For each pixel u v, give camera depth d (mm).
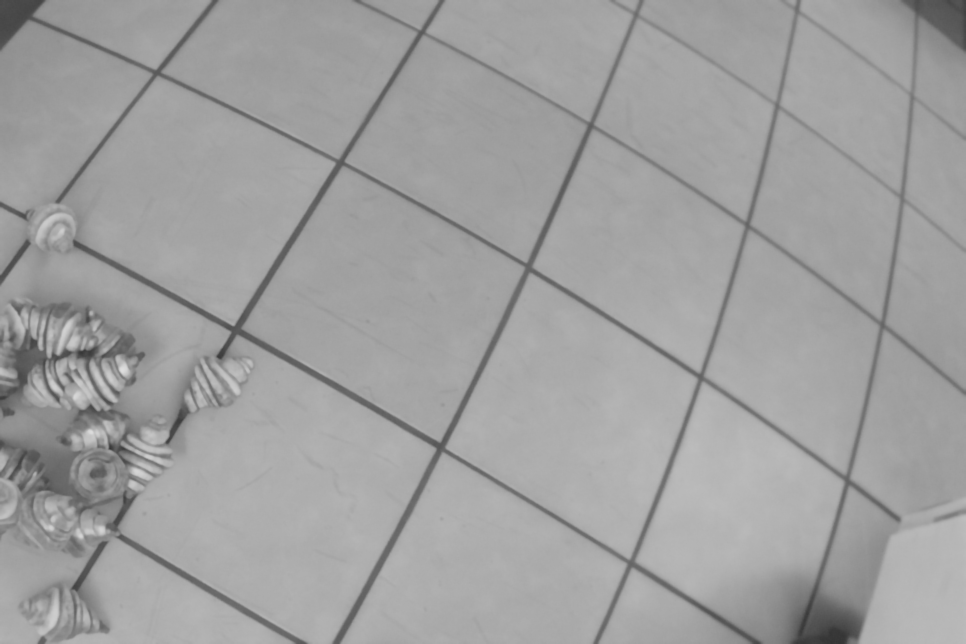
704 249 1206
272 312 1172
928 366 1161
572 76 1284
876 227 1227
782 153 1259
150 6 1309
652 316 1176
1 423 1134
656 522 1099
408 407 1139
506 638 1062
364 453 1124
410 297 1179
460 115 1259
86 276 1186
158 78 1271
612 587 1077
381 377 1149
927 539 840
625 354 1160
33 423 1134
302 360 1155
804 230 1221
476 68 1283
